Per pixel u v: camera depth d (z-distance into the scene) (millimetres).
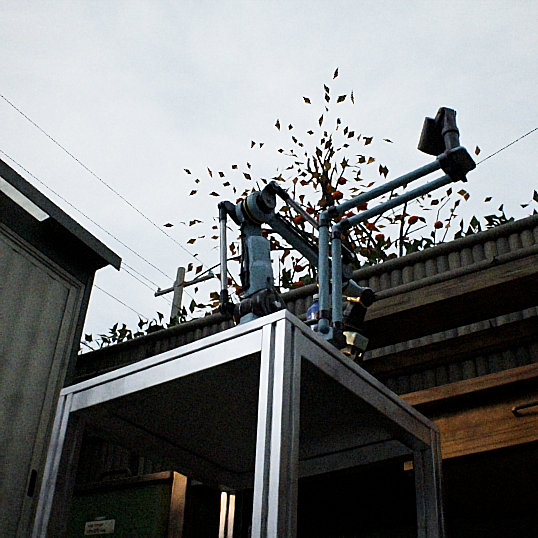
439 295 1934
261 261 1410
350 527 1847
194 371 1030
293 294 2725
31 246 2850
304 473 1379
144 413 1253
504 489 1432
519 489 1432
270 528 801
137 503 1767
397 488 1791
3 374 2548
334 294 1259
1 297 2649
